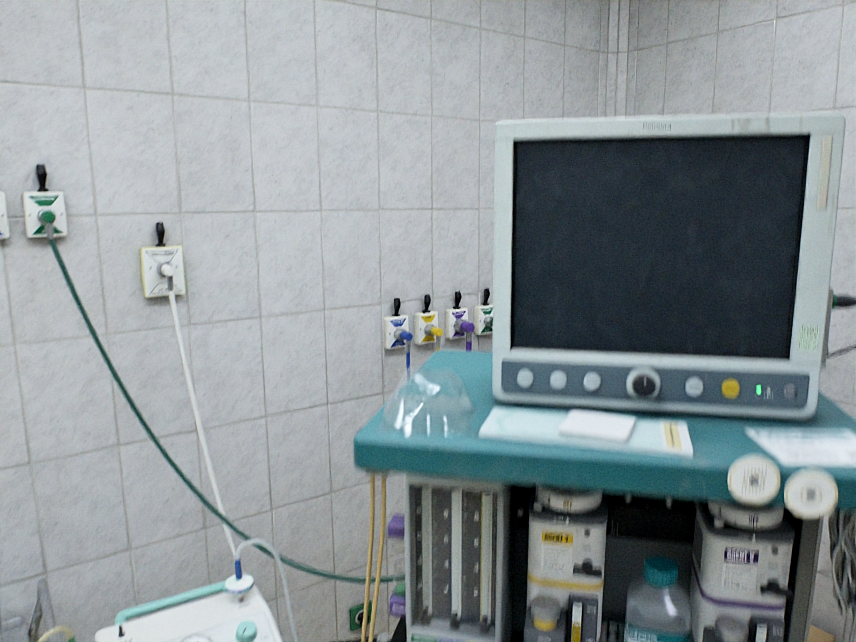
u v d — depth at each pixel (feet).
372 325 6.811
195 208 5.593
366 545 7.182
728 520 2.749
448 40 6.837
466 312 7.424
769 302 2.475
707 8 7.267
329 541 6.892
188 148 5.486
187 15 5.321
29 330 4.996
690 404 2.592
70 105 4.933
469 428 2.497
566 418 2.509
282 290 6.170
